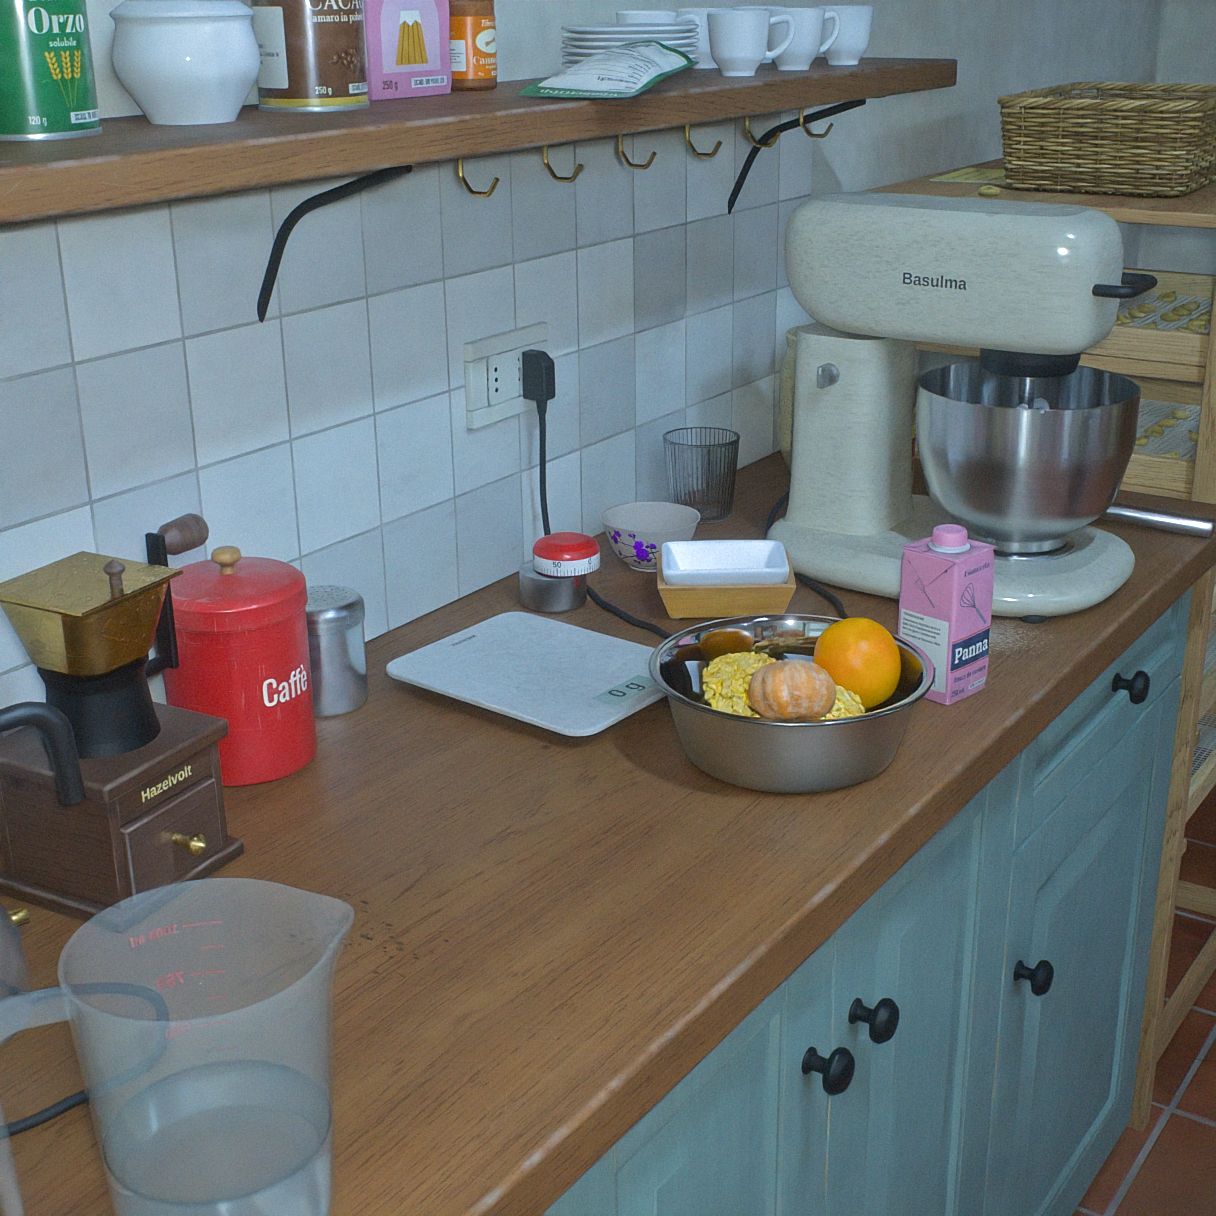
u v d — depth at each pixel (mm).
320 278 1343
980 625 1332
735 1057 1114
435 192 1438
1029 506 1489
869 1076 1307
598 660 1384
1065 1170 1902
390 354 1430
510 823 1157
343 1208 797
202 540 1103
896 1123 1383
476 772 1232
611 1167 982
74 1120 861
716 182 1811
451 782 1218
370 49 1258
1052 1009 1711
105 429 1194
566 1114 861
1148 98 2211
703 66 1655
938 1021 1422
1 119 987
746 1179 1150
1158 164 1926
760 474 1955
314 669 1313
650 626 1490
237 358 1286
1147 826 1893
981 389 1640
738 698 1207
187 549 1096
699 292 1825
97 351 1176
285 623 1195
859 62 1722
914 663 1249
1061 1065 1782
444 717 1325
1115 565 1549
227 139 983
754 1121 1150
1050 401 1635
